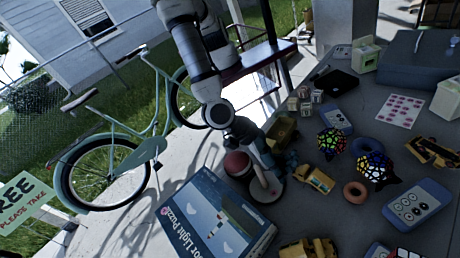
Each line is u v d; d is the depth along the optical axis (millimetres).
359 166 454
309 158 562
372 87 686
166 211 484
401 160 463
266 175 553
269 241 422
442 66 522
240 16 2287
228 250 368
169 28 372
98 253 1382
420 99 573
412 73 581
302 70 2315
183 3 355
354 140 533
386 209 375
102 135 1410
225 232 397
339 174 496
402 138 504
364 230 387
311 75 872
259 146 438
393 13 2665
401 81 620
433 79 550
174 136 2193
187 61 385
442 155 387
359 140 521
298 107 734
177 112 1766
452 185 384
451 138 455
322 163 536
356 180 469
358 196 420
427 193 369
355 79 699
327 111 634
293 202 484
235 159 539
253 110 1801
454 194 371
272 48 941
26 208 1319
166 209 488
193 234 416
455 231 330
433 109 522
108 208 1521
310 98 758
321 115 650
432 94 572
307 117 687
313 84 818
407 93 610
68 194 1315
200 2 572
